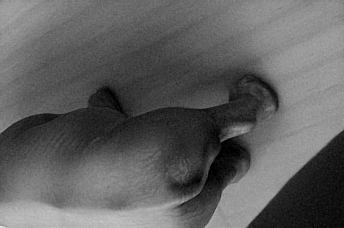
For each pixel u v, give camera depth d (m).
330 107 0.186
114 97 0.231
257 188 0.212
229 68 0.200
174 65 0.211
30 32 0.242
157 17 0.208
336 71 0.181
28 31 0.242
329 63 0.181
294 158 0.200
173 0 0.202
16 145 0.197
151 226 0.166
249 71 0.197
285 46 0.187
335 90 0.183
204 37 0.201
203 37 0.201
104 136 0.173
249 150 0.208
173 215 0.166
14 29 0.246
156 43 0.212
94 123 0.185
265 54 0.191
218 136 0.177
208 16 0.197
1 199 0.193
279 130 0.199
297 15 0.181
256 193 0.213
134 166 0.164
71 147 0.180
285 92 0.193
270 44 0.189
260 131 0.203
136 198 0.163
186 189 0.165
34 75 0.250
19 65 0.252
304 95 0.190
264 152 0.205
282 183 0.206
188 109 0.180
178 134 0.169
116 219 0.165
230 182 0.196
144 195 0.163
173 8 0.203
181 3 0.201
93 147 0.172
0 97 0.266
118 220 0.165
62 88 0.244
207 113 0.182
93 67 0.231
